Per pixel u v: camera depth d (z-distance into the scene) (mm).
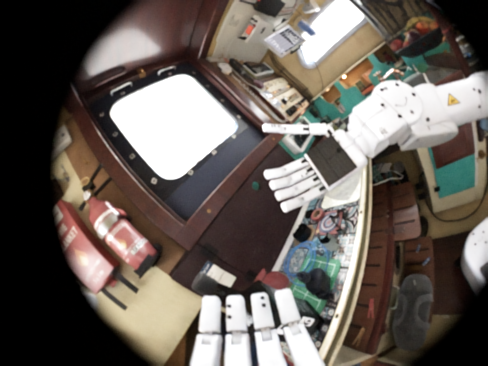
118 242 179
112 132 292
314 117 1058
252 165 556
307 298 278
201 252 347
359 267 260
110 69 242
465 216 466
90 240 149
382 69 671
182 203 404
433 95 133
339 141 225
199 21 393
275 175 229
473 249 218
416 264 455
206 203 405
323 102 1046
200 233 363
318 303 249
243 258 416
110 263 165
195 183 453
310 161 240
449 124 119
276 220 543
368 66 976
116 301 136
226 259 384
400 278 469
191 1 276
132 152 334
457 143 378
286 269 418
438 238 566
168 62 474
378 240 510
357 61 738
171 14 272
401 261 525
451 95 111
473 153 335
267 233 501
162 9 222
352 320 324
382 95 160
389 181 681
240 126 655
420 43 307
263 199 542
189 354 418
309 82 985
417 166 988
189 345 500
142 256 206
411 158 1032
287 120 774
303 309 210
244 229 456
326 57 792
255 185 571
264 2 397
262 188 556
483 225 221
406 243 576
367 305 338
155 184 365
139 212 287
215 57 639
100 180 225
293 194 224
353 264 260
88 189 169
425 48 315
